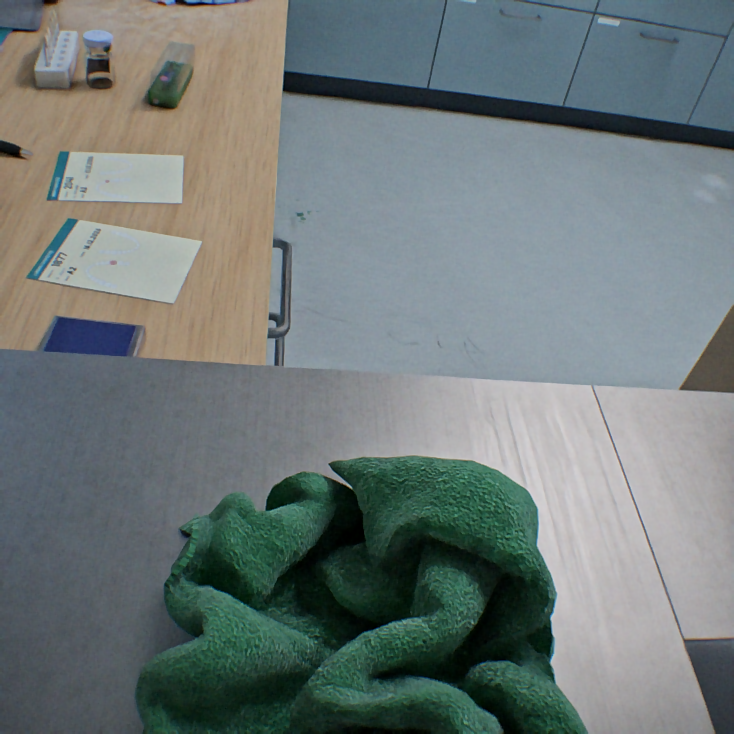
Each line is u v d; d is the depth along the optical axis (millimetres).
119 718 217
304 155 2231
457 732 187
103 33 684
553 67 2462
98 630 236
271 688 220
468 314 1803
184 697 202
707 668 287
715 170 2637
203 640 201
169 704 202
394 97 2575
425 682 207
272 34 867
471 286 1887
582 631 263
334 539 265
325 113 2455
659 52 2443
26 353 317
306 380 332
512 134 2565
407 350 1675
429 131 2478
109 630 237
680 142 2763
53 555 252
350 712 194
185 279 521
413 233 2019
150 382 317
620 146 2643
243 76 772
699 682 299
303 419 316
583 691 247
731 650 275
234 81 760
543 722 200
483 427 329
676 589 282
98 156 617
